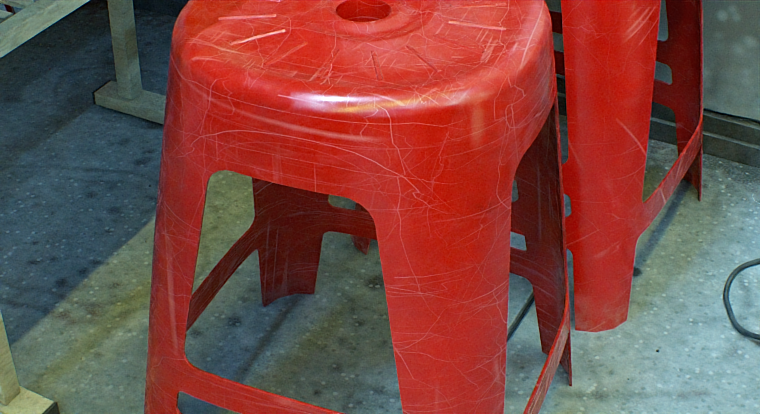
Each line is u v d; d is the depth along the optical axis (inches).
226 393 39.05
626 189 49.56
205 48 35.02
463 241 34.74
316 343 51.56
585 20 46.23
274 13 36.95
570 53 46.86
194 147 35.48
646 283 54.85
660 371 50.01
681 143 60.70
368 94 32.83
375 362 50.60
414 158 33.23
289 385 49.43
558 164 41.32
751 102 65.46
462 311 35.65
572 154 48.68
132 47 64.89
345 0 37.76
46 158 63.31
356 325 52.53
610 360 50.62
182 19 36.67
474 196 34.38
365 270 55.67
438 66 34.33
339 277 55.25
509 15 37.00
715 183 61.52
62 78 70.40
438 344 35.83
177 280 38.10
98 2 78.78
